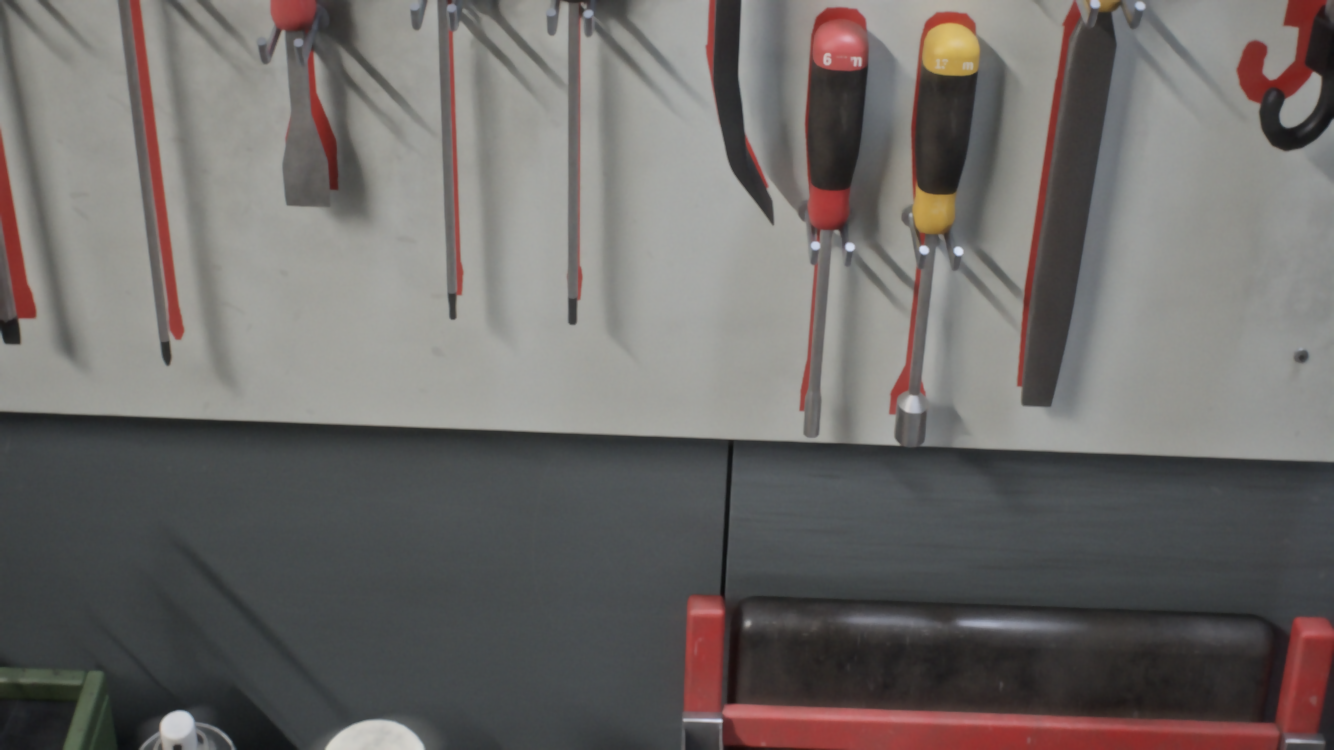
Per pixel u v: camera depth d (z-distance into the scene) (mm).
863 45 986
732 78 985
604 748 1328
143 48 1014
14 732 1164
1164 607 1257
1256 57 1013
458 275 1088
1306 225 1068
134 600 1259
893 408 1135
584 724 1316
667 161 1049
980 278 1088
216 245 1079
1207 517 1217
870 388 1128
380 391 1132
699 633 1211
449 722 1316
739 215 1067
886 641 1228
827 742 1244
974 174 1052
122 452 1195
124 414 1141
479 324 1106
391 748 1089
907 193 1059
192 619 1267
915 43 1011
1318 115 979
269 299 1098
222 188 1060
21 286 1094
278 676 1294
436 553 1236
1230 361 1117
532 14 1003
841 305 1098
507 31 1009
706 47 1012
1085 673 1238
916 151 1022
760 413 1138
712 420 1141
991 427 1143
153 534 1229
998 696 1244
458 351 1116
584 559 1238
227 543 1233
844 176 1022
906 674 1238
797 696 1244
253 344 1114
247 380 1128
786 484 1205
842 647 1230
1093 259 1081
